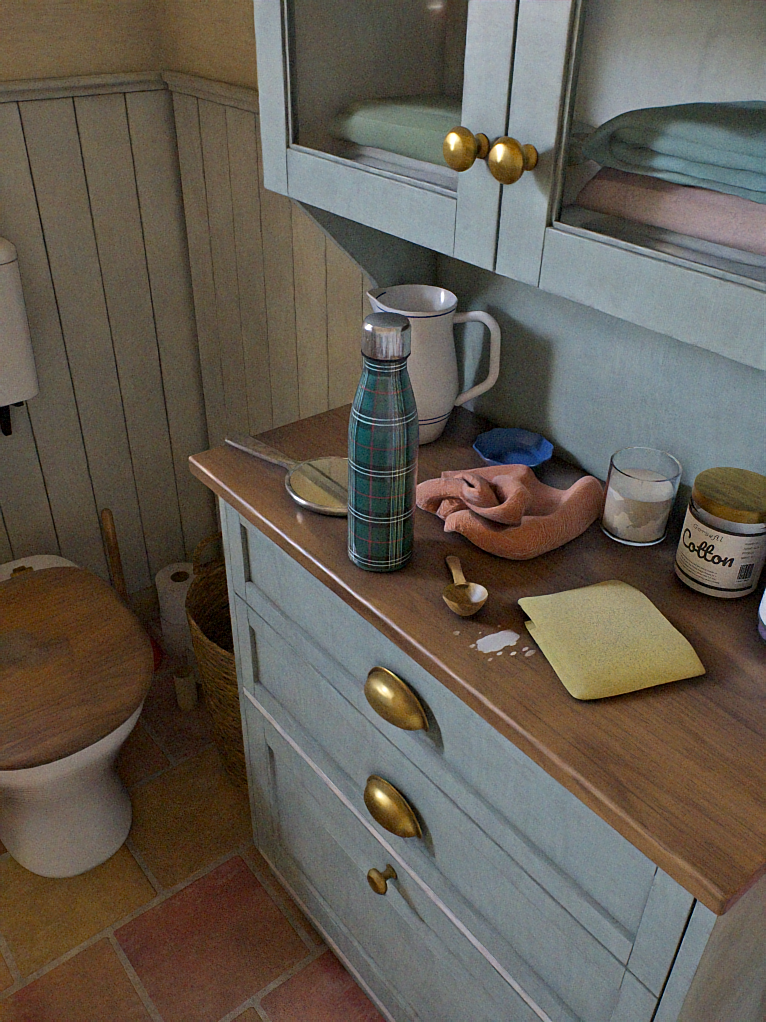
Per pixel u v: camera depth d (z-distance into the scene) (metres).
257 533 1.099
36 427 1.766
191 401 1.972
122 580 1.931
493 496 0.960
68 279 1.674
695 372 0.925
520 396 1.145
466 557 0.942
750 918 0.758
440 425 1.135
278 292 1.562
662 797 0.681
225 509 1.156
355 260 1.098
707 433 0.939
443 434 1.175
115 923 1.524
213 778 1.788
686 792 0.686
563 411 1.093
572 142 0.851
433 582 0.904
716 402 0.917
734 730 0.741
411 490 0.876
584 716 0.751
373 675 0.960
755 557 0.857
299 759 1.247
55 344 1.715
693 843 0.647
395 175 0.815
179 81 1.553
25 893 1.568
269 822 1.450
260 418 1.781
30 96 1.490
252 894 1.573
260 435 1.164
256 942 1.499
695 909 0.686
